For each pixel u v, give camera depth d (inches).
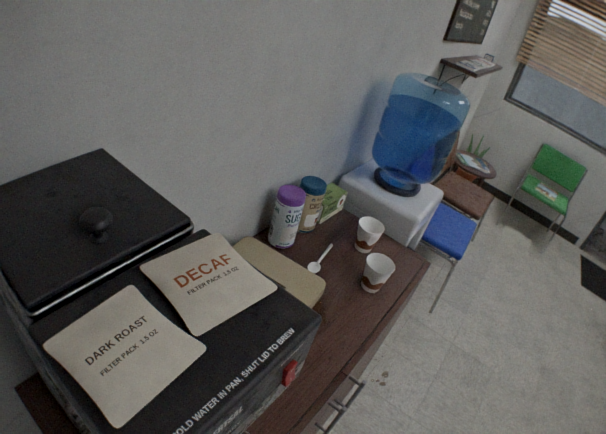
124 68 20.18
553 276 113.65
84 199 16.11
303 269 38.22
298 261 42.68
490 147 142.13
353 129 51.93
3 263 12.30
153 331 11.77
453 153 107.60
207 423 10.36
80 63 17.74
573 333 93.64
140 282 13.82
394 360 77.06
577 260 125.59
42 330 11.18
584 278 116.71
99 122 20.80
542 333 91.46
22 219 14.24
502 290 102.36
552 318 97.03
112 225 15.25
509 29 118.00
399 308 40.78
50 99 17.42
